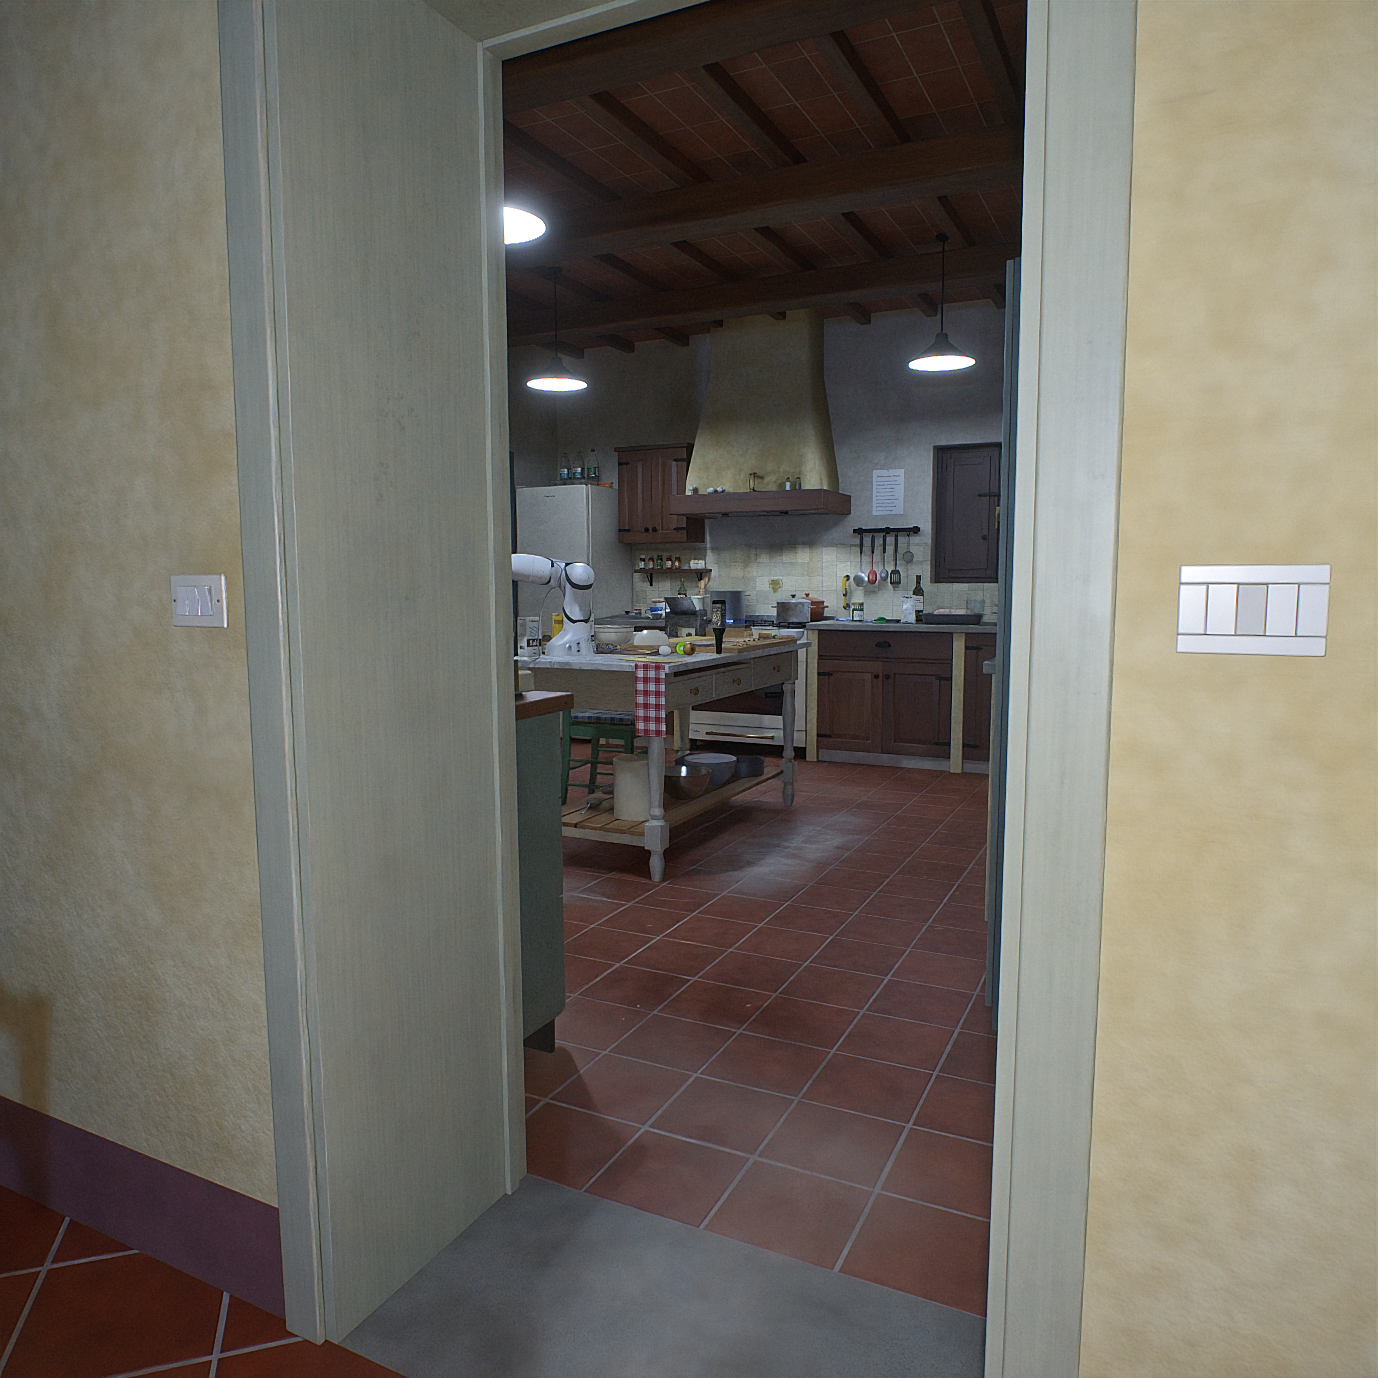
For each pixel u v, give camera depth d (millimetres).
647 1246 1748
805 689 6410
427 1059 1683
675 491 7034
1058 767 945
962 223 4890
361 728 1513
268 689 1416
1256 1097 911
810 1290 1636
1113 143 871
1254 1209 921
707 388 6742
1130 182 870
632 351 7371
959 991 2834
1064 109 885
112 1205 1754
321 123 1388
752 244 5223
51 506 1629
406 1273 1657
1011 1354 1022
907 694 6126
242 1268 1606
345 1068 1513
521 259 4754
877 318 6568
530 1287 1645
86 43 1483
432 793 1665
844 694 6307
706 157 4137
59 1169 1820
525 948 2343
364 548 1501
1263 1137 911
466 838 1751
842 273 5342
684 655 4185
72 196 1530
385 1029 1588
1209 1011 922
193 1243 1658
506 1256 1722
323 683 1441
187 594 1473
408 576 1590
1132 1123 962
